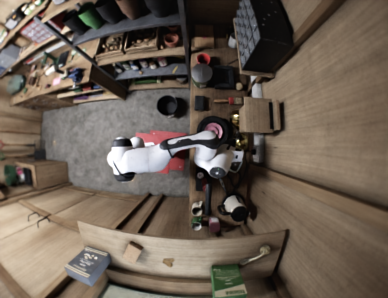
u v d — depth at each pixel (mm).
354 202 222
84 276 361
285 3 455
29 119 1829
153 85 1980
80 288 393
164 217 1424
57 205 1266
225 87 1118
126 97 2117
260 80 915
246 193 1156
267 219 818
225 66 1108
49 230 781
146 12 772
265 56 592
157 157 618
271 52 550
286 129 684
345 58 252
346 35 210
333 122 362
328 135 390
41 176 1532
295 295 331
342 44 243
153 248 558
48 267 422
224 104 1167
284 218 631
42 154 2104
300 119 561
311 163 484
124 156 610
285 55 573
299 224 499
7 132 1326
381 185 155
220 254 547
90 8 572
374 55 136
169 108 2085
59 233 801
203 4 959
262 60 633
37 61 1281
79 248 721
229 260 545
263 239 540
